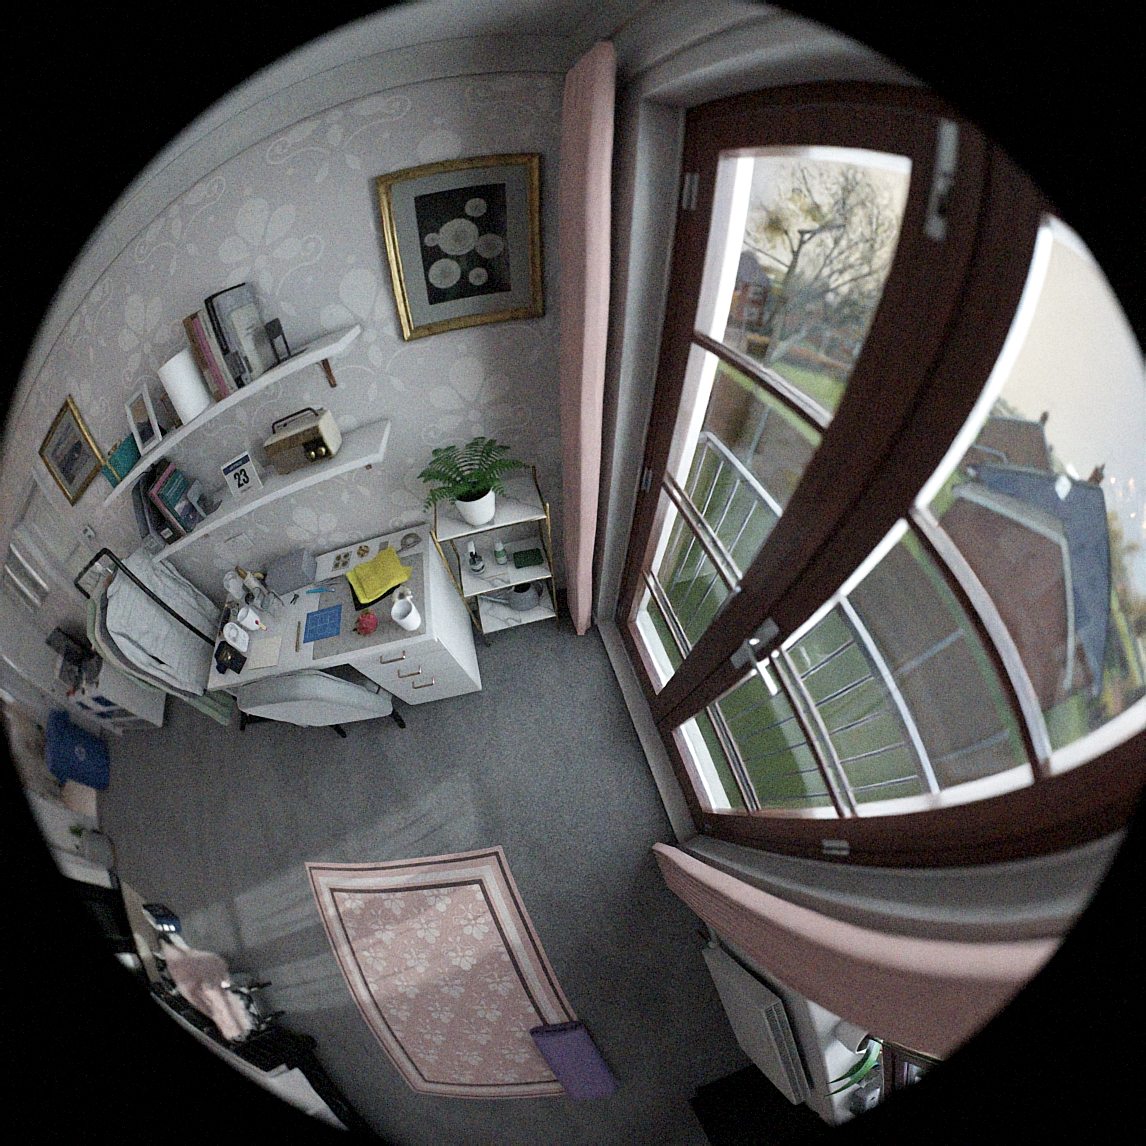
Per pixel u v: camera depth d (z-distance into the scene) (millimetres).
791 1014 299
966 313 118
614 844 1248
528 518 1160
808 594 510
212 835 847
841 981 142
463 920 975
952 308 128
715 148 247
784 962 275
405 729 1516
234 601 1046
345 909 880
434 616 1098
